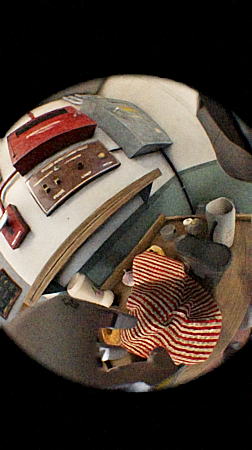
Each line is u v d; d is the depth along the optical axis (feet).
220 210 0.548
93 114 0.505
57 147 0.519
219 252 0.316
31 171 0.464
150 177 0.783
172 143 1.204
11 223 0.367
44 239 0.679
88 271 0.937
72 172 0.708
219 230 0.468
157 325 0.325
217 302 0.313
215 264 0.297
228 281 0.348
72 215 0.832
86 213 0.910
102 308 0.233
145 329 0.336
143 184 0.735
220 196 1.423
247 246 0.341
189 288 0.521
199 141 0.854
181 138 1.052
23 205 0.496
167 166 1.605
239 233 0.466
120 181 1.083
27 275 0.529
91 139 0.771
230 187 1.059
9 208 0.329
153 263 0.816
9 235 0.355
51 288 0.579
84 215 0.900
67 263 0.821
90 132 0.637
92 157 0.788
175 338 0.230
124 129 0.687
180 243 0.552
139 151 0.980
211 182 1.387
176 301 0.438
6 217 0.277
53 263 0.422
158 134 0.946
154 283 0.682
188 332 0.214
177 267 0.707
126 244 1.193
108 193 1.018
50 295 0.672
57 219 0.748
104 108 0.404
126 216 1.166
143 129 0.775
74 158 0.681
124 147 0.964
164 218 1.481
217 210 0.568
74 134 0.509
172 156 1.583
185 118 0.559
